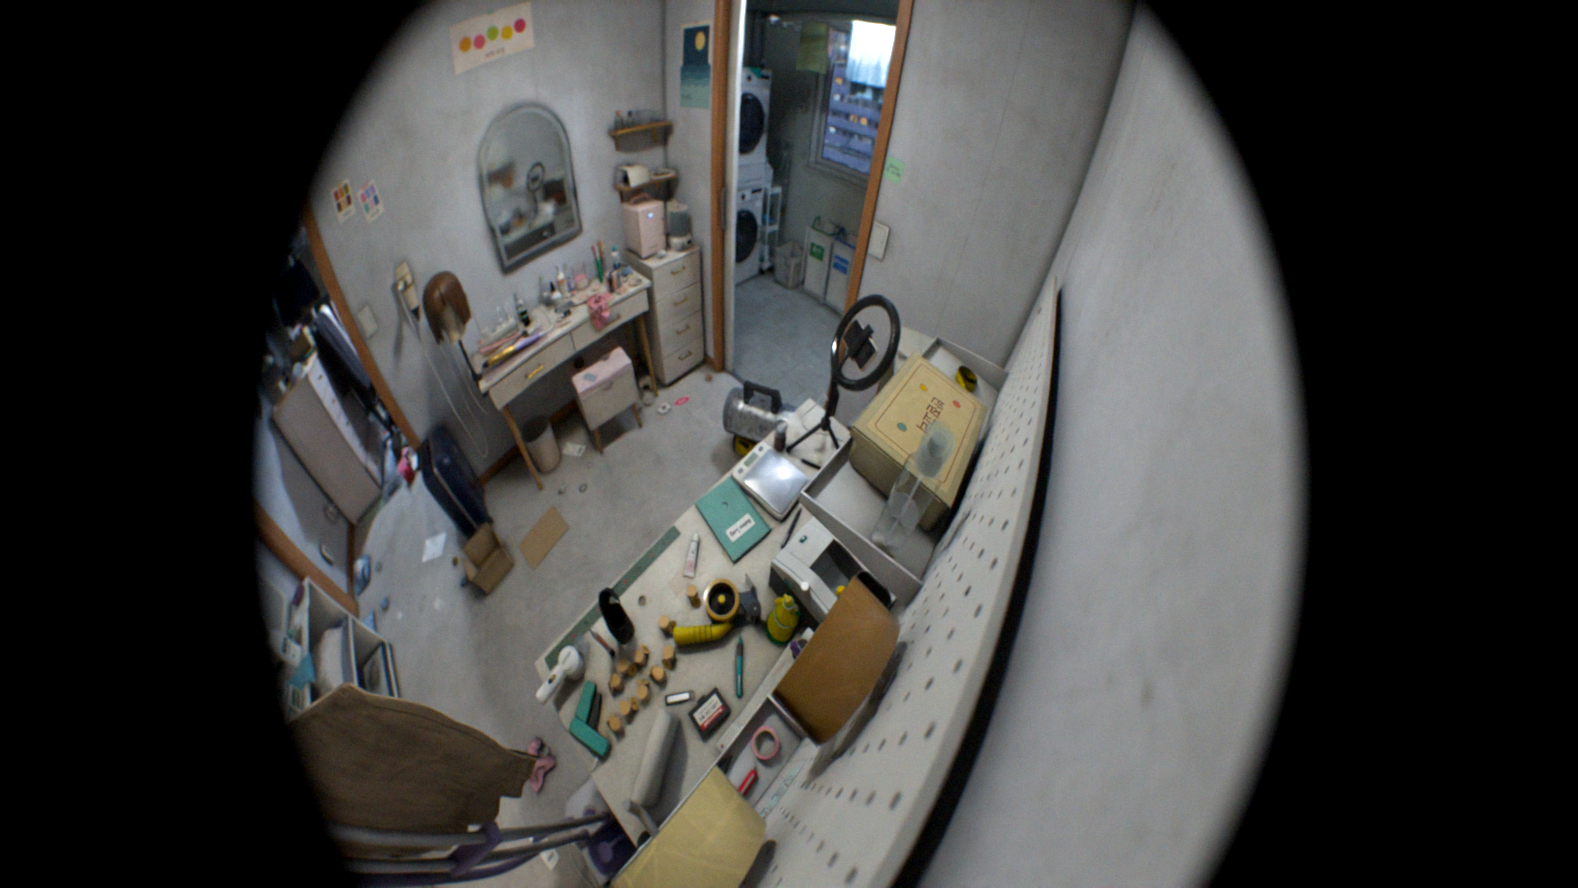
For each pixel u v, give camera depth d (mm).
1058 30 409
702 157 1600
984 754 92
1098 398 135
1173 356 69
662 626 824
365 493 1437
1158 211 97
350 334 715
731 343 2385
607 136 1413
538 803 1034
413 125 577
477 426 1615
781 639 851
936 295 1184
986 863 57
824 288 3145
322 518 1004
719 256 1954
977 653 106
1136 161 151
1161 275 87
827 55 1522
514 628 1410
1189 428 53
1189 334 59
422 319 1062
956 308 1150
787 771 392
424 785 291
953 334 1211
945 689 114
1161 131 95
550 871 895
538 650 1385
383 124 447
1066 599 94
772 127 2802
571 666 709
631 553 1733
